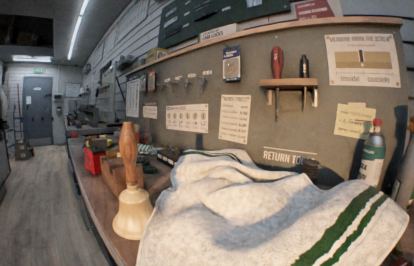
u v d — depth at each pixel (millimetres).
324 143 330
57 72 3301
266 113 427
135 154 193
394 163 208
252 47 436
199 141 595
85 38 2225
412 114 152
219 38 495
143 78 800
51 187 1425
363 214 97
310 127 352
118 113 1642
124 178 267
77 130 882
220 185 256
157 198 265
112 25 1938
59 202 1201
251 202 222
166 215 217
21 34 1888
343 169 297
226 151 406
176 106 668
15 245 451
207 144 571
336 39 282
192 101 607
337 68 293
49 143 3305
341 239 96
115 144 717
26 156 2011
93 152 348
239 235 170
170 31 943
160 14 1064
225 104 511
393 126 212
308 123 354
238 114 483
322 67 318
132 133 189
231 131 503
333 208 125
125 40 1519
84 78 3632
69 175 1882
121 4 1511
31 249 517
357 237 88
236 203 227
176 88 664
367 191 124
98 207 225
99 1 1341
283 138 399
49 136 3303
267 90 399
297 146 375
